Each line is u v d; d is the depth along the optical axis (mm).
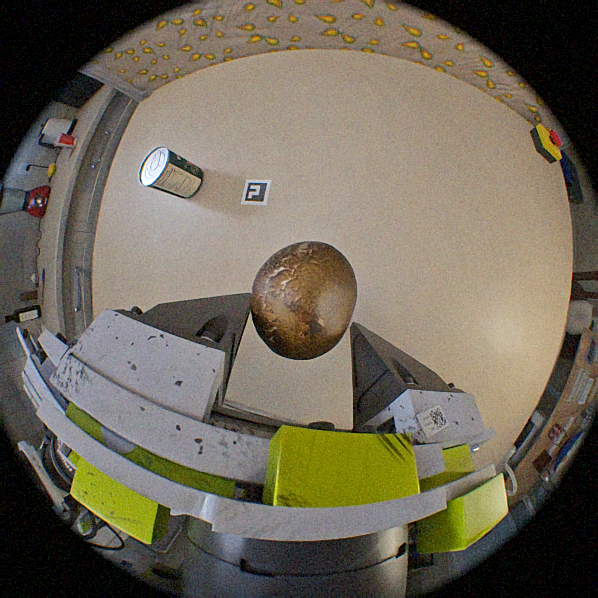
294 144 279
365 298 296
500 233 229
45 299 466
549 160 132
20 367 377
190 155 315
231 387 363
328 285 90
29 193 271
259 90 268
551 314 210
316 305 88
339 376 320
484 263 246
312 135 271
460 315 268
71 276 496
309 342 93
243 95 275
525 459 313
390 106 232
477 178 223
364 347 101
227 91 278
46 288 448
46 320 492
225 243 325
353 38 167
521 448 398
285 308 86
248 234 315
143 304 383
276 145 285
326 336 96
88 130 300
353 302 104
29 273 460
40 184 360
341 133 262
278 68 250
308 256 91
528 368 238
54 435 60
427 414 53
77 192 408
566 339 437
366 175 268
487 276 248
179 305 73
